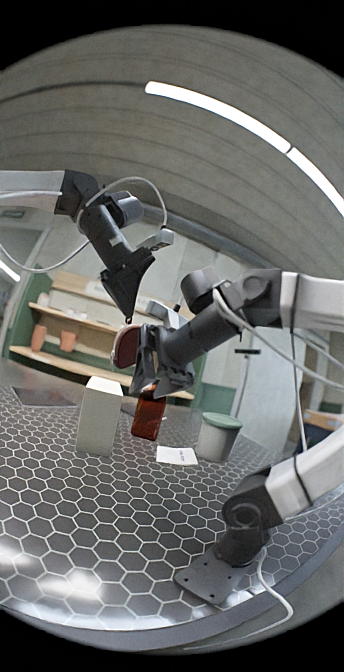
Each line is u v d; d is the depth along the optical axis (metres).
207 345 0.245
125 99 0.488
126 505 0.216
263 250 2.145
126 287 0.305
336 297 0.135
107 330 1.493
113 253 0.265
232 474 0.381
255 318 0.218
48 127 0.621
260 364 2.054
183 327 0.264
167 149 1.042
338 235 1.227
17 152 0.797
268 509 0.110
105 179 1.498
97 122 0.712
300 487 0.104
